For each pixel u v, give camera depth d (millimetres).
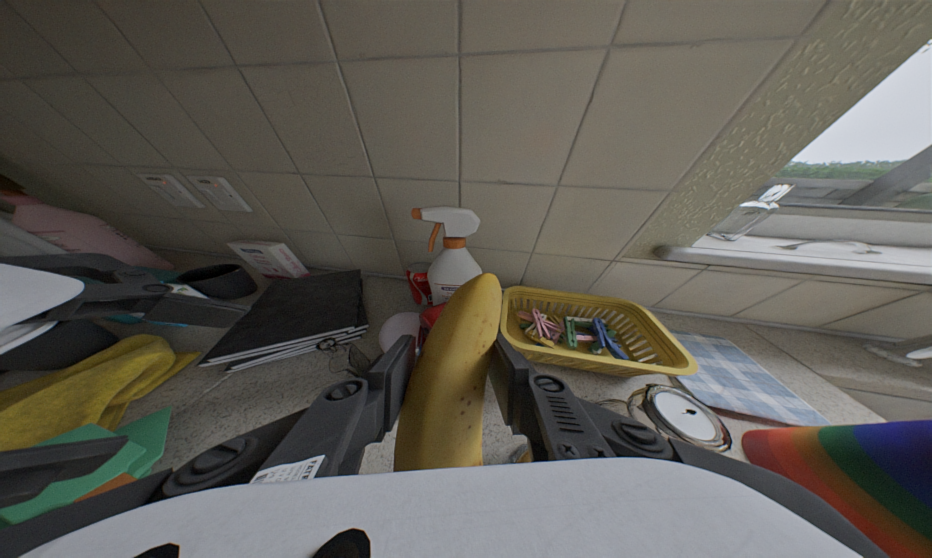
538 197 280
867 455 137
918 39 147
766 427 218
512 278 415
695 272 323
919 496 118
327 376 254
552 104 206
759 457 185
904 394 281
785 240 348
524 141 234
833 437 156
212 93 258
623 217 278
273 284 380
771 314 358
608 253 327
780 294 324
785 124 190
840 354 316
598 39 170
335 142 276
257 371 257
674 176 232
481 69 197
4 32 251
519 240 340
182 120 293
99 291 99
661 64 174
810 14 145
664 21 158
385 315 363
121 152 360
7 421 180
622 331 347
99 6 215
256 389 236
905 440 129
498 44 183
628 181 245
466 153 255
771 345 329
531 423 55
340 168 303
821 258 270
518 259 373
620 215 277
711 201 249
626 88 188
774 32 152
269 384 242
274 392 234
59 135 357
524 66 190
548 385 59
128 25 222
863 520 135
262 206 395
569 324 327
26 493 60
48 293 85
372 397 55
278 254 396
